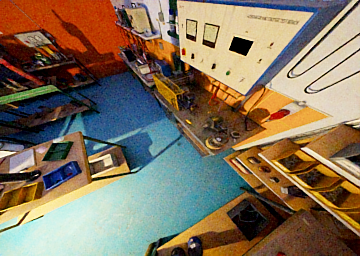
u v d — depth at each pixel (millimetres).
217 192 1320
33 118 1932
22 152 872
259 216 1033
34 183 696
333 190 505
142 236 1120
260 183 1225
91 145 1787
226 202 1257
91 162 1373
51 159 824
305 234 560
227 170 1464
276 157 677
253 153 1062
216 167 1493
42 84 1461
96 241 1114
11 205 658
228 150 1631
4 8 1596
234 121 943
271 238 561
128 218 1211
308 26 336
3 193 669
